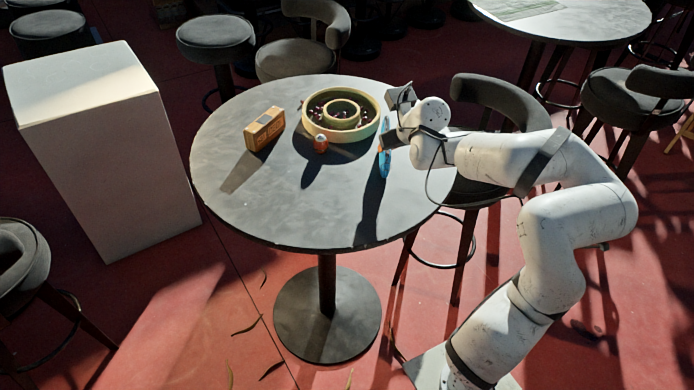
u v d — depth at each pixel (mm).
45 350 1892
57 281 2129
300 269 2210
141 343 1922
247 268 2206
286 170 1233
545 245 566
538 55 2295
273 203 1143
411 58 3751
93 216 1985
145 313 2021
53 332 1949
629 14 2026
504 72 3624
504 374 681
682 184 2727
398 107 1030
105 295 2082
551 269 573
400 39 3989
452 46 3920
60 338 1930
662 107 1833
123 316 2009
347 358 1884
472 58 3776
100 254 2138
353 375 1846
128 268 2190
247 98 1478
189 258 2240
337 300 2076
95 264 2202
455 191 1545
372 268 2226
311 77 1583
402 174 1234
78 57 1940
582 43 1844
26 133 1614
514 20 1959
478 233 2407
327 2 2119
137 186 2019
